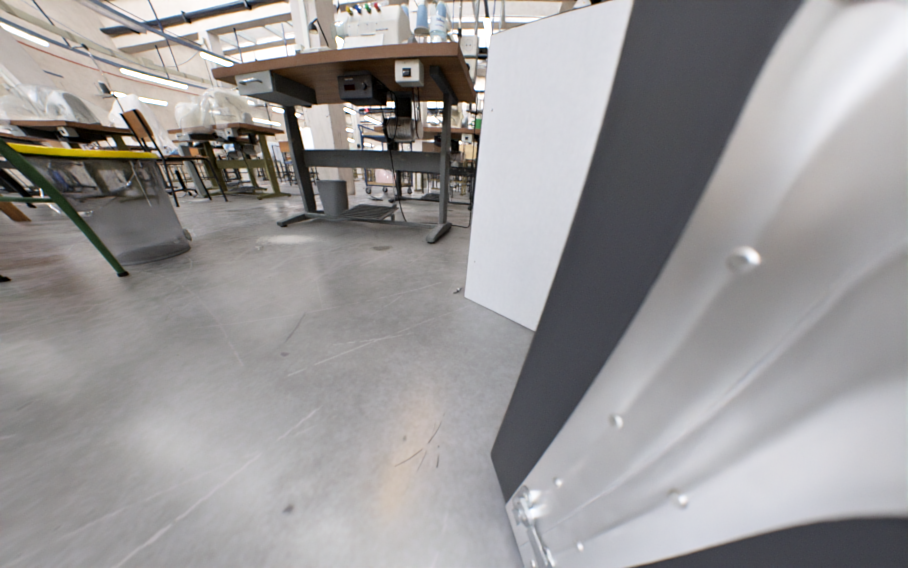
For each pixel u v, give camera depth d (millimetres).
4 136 2255
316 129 2561
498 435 220
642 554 72
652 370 71
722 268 51
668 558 64
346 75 822
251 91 851
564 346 118
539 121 353
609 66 266
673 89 57
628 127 73
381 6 798
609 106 79
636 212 74
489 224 499
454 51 674
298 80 912
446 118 998
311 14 1947
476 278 588
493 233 501
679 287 62
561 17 275
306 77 882
